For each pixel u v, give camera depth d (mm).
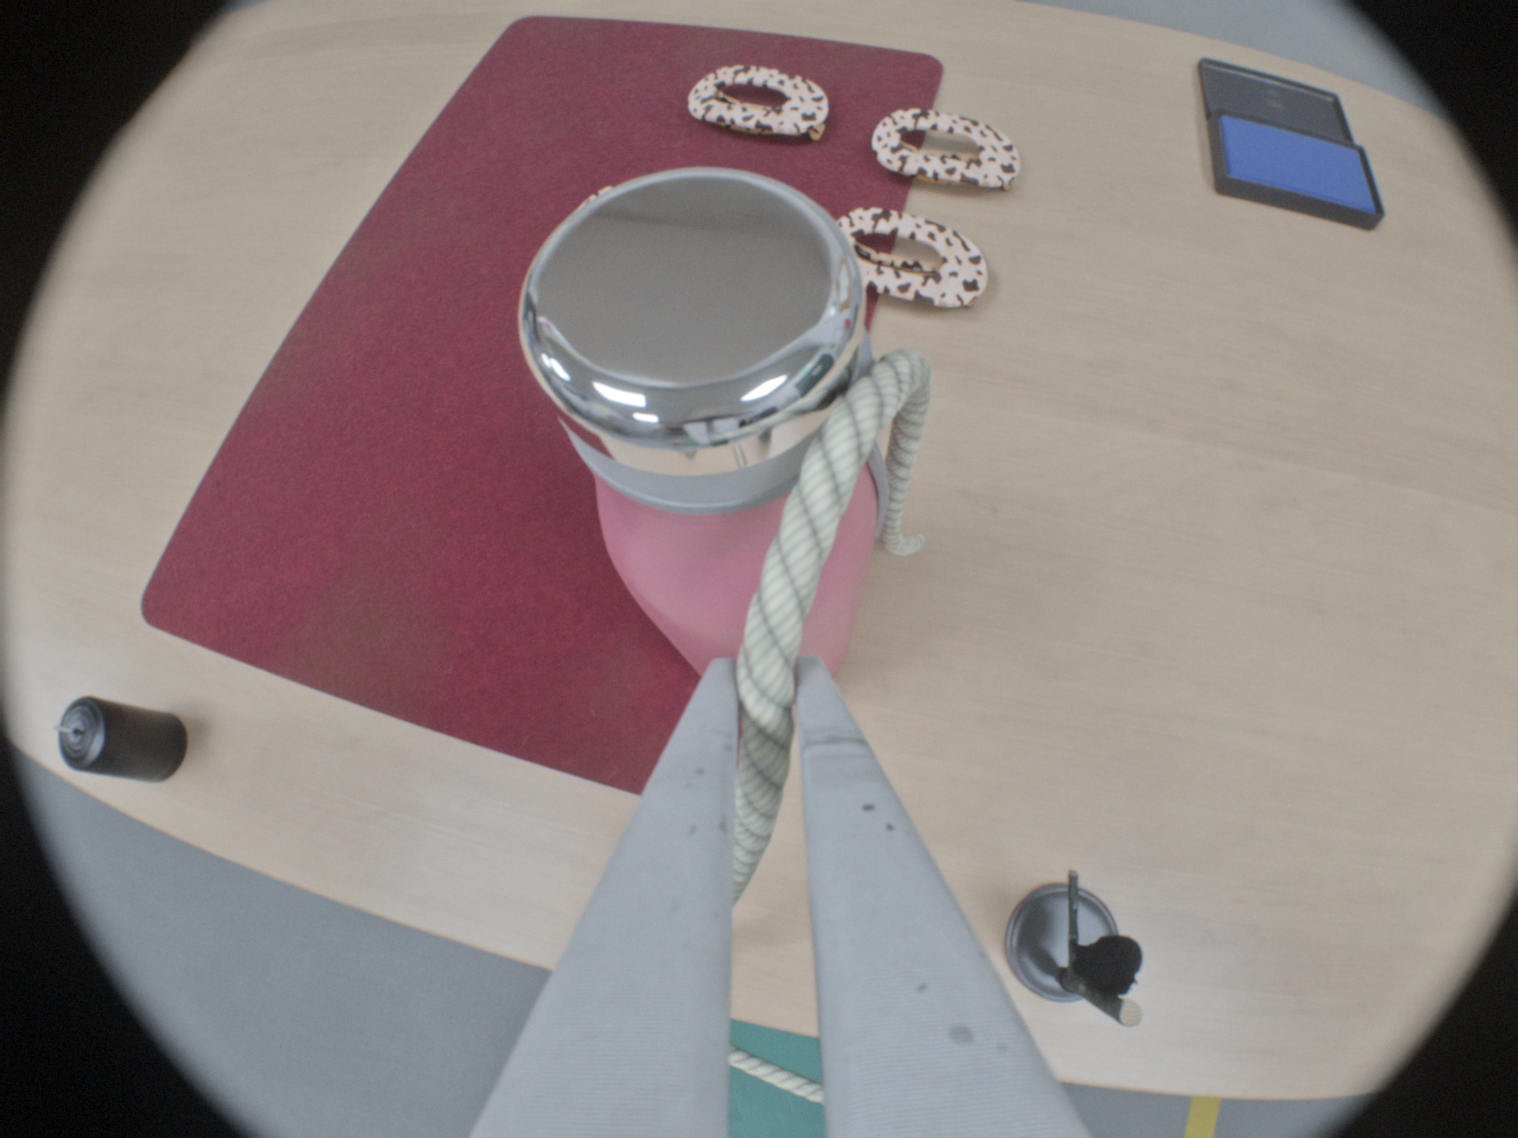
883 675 303
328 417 356
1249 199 393
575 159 416
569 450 343
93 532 342
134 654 316
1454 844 265
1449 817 269
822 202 395
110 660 315
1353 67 438
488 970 1053
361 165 432
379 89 463
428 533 329
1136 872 271
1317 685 294
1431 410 342
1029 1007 255
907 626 310
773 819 113
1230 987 253
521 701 300
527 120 433
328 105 461
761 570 141
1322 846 270
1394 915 257
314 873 279
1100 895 268
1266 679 296
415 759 296
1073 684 299
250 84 484
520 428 348
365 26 499
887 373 107
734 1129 955
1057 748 289
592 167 413
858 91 430
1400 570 311
